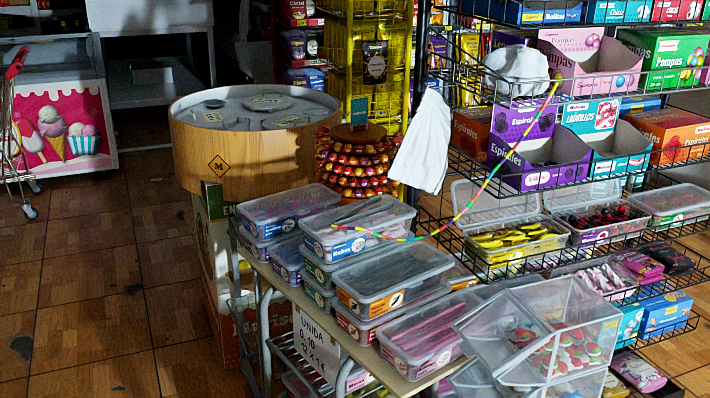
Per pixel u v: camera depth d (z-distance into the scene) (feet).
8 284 8.749
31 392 6.737
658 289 6.159
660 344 7.756
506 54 4.185
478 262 4.777
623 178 6.030
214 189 6.179
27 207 10.512
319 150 5.643
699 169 11.790
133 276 9.037
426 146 4.503
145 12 14.367
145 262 9.419
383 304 4.105
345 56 8.232
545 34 4.517
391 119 8.849
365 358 4.081
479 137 4.788
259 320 5.497
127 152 13.888
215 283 6.664
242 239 5.751
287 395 5.453
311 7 12.840
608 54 4.703
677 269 5.796
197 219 7.443
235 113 6.785
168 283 8.885
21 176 11.392
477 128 4.793
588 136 5.016
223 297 6.759
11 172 10.482
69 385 6.864
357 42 8.137
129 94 15.697
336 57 8.560
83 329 7.827
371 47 7.979
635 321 5.752
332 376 4.449
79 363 7.217
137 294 8.602
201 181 6.275
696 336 7.915
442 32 14.601
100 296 8.533
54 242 9.936
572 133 4.654
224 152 5.990
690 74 4.647
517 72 4.101
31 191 11.601
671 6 4.223
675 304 5.913
